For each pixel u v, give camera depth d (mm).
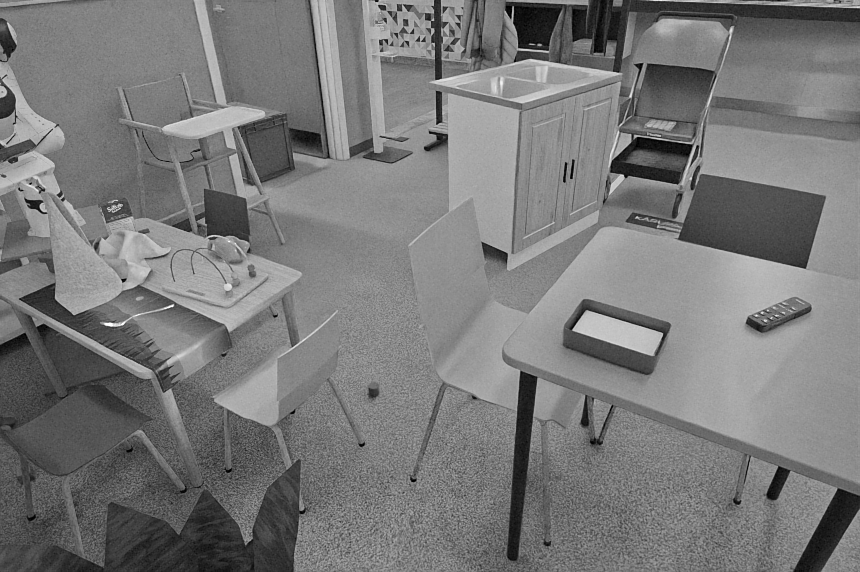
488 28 3803
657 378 1089
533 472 1816
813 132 4723
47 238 2048
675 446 1896
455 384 1510
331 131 4246
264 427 2003
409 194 3760
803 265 1687
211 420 2036
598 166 3073
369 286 2790
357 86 4252
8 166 1587
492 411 2049
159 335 1604
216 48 4506
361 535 1637
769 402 1029
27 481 1638
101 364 2295
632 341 1144
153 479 1819
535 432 1960
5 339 2335
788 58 4957
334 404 2094
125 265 1830
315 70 4034
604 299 1325
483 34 3833
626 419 2004
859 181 3810
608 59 5755
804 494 1728
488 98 2558
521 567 1546
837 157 4208
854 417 994
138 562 776
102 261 1752
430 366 2268
